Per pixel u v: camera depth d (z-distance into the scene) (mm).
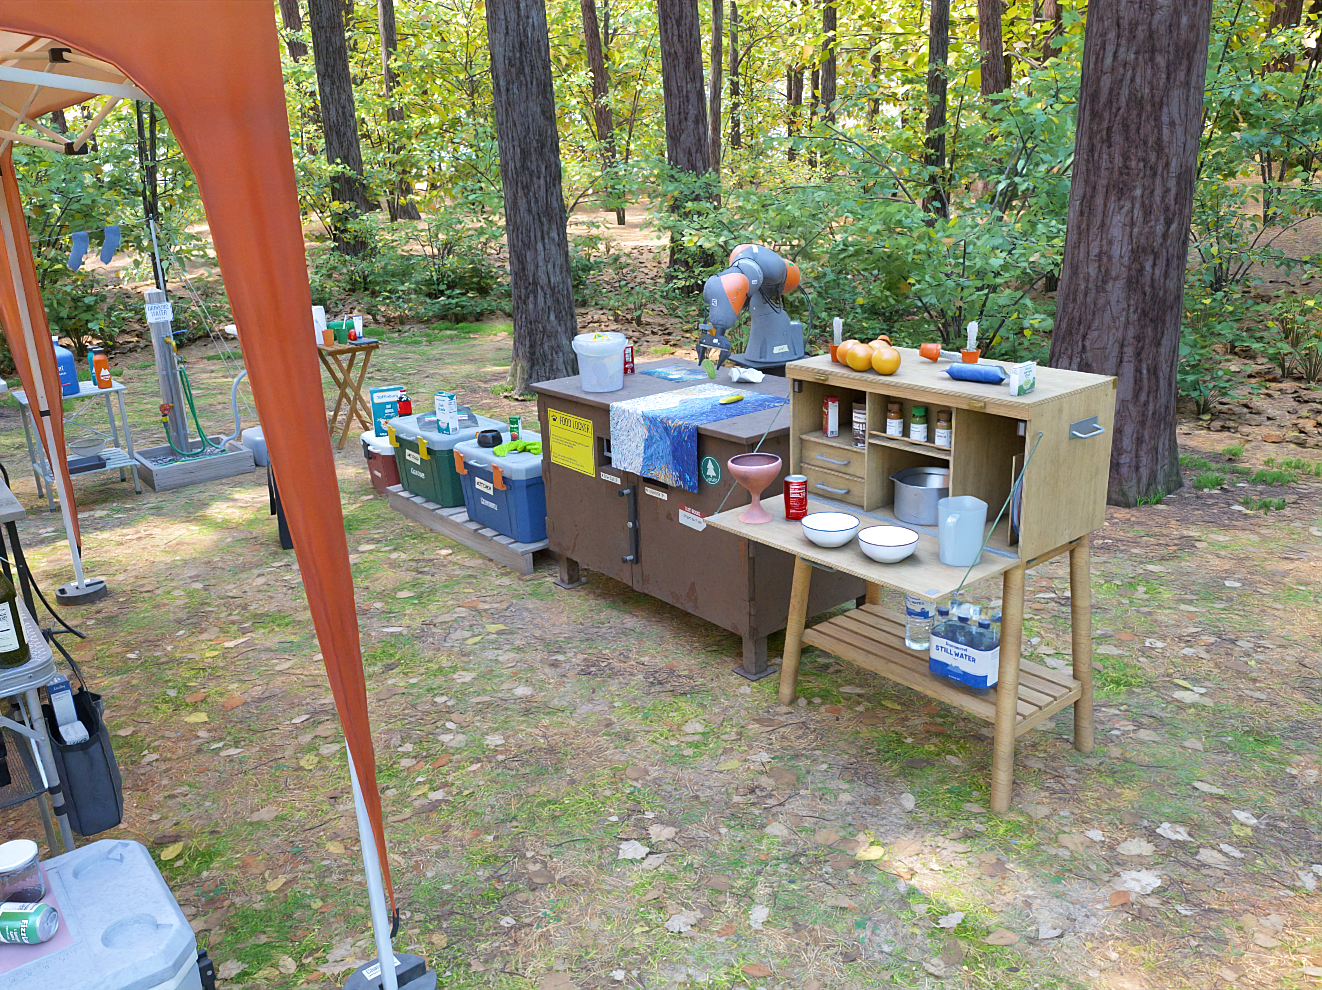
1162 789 2860
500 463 4552
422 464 5202
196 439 6646
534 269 7791
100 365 5761
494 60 7357
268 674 3747
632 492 3827
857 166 9336
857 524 2730
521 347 7994
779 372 4735
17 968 1708
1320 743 3036
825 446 3108
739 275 3880
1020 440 2904
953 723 3245
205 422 7703
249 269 1709
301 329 1789
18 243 4068
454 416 5082
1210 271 9549
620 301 11637
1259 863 2544
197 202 36155
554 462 4231
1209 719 3195
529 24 7228
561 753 3173
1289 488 5268
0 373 9992
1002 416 2823
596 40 30465
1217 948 2280
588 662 3747
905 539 2694
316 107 28938
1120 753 3036
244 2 1635
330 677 1961
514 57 7290
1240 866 2536
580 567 4629
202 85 1619
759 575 3472
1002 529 2823
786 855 2664
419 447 5091
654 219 10352
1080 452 2688
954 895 2490
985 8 22356
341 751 3231
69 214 10640
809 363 3064
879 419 2948
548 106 7470
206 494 5925
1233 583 4168
